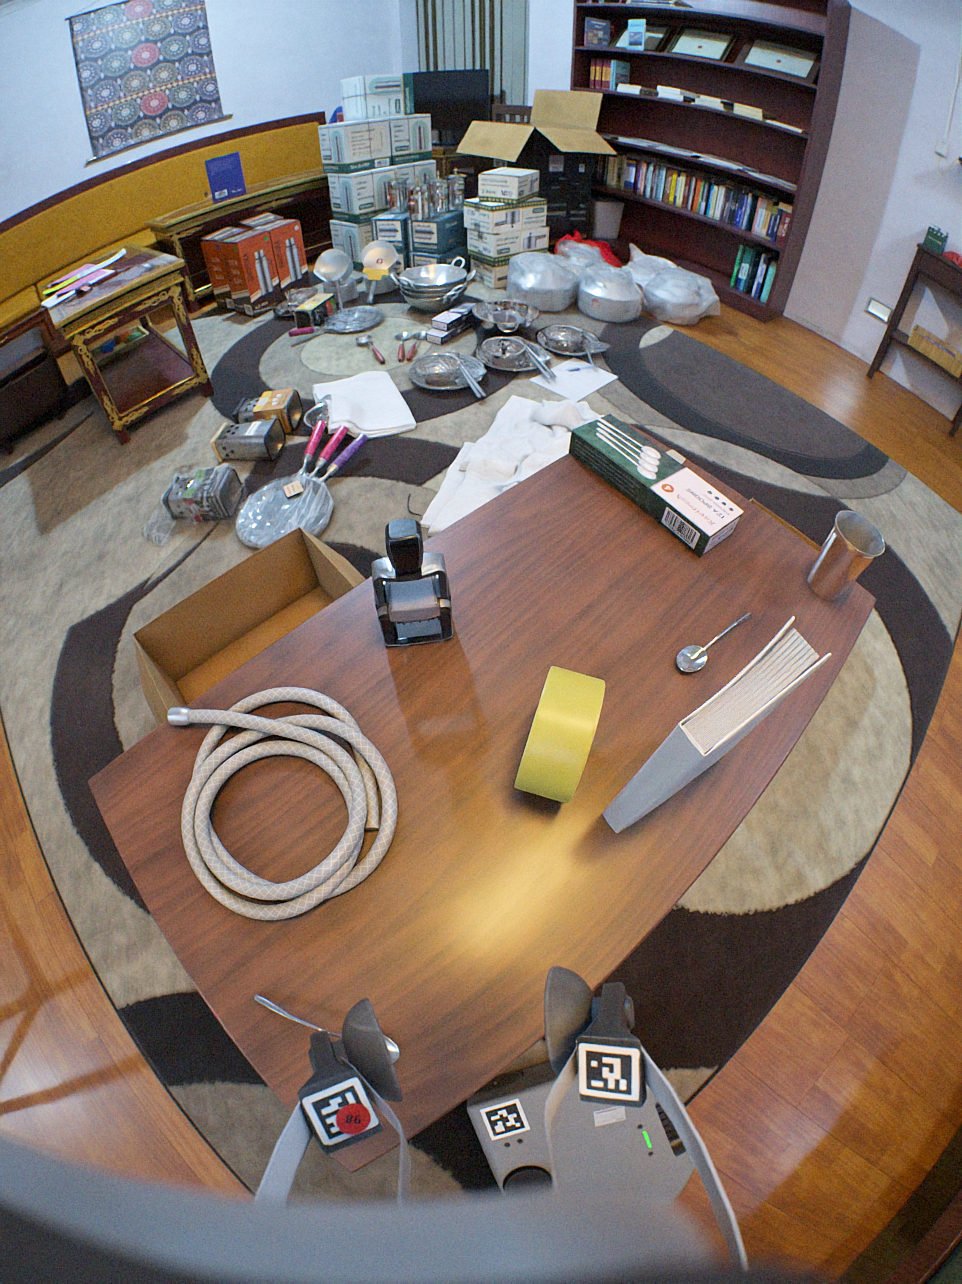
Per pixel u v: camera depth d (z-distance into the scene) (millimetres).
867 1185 444
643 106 2039
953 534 1448
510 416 1661
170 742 507
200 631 1123
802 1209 455
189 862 423
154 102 1963
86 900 866
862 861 889
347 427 1583
